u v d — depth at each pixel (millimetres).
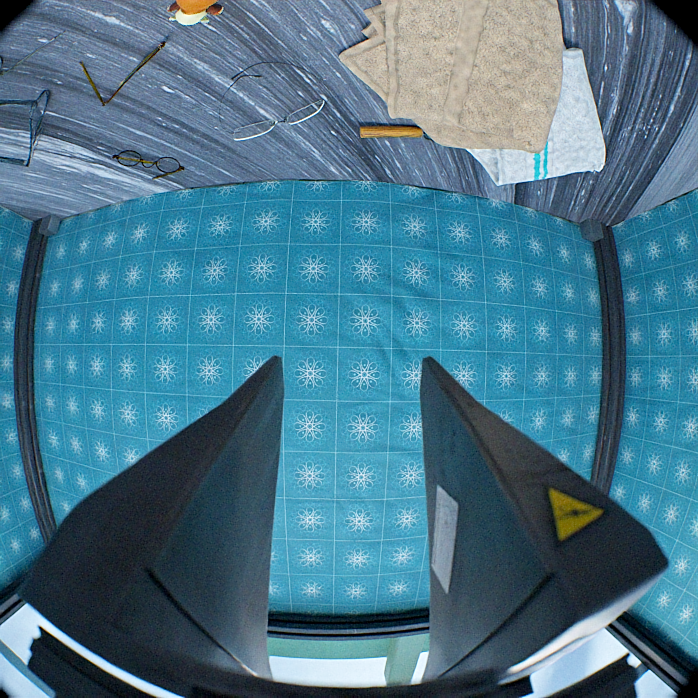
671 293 329
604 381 493
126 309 463
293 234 479
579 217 474
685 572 177
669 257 320
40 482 433
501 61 148
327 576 481
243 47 185
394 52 180
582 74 133
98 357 464
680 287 304
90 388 464
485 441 51
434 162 405
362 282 481
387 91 244
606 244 461
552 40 106
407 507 486
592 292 509
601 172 309
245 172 441
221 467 50
